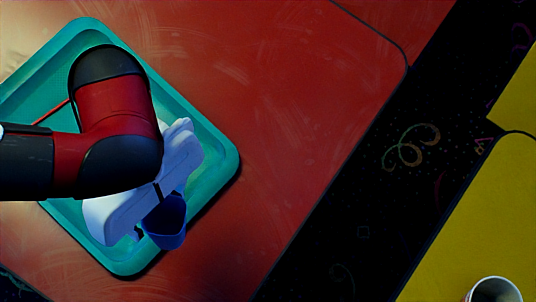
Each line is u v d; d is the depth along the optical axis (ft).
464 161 7.704
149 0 5.225
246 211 4.966
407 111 7.772
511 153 5.185
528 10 8.113
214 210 4.952
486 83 7.901
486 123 6.298
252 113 5.109
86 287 4.788
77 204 4.883
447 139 7.740
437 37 7.969
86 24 5.086
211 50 5.182
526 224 5.087
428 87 7.844
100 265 4.824
